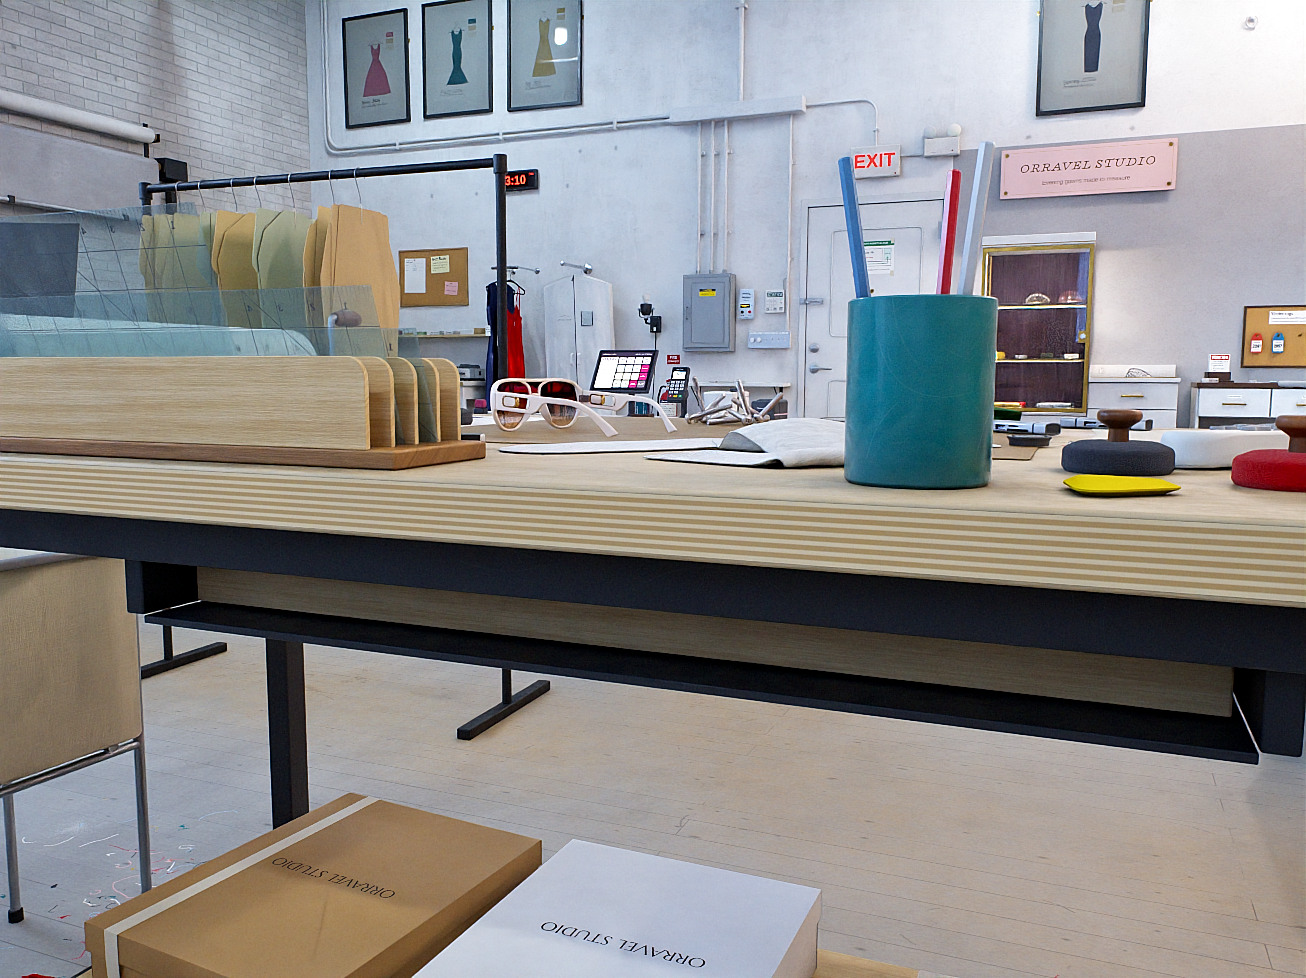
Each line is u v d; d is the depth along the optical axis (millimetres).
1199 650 485
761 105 7109
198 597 826
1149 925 1833
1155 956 1735
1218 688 551
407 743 2722
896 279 6979
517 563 623
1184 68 6215
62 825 2222
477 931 1163
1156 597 490
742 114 7166
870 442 531
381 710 2987
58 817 2262
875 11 6860
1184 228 6300
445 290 8327
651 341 7705
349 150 8517
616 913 1203
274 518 620
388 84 8337
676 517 520
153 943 1137
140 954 1140
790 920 1188
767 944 1138
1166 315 6384
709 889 1259
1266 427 654
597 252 7799
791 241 7228
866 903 1906
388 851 1358
